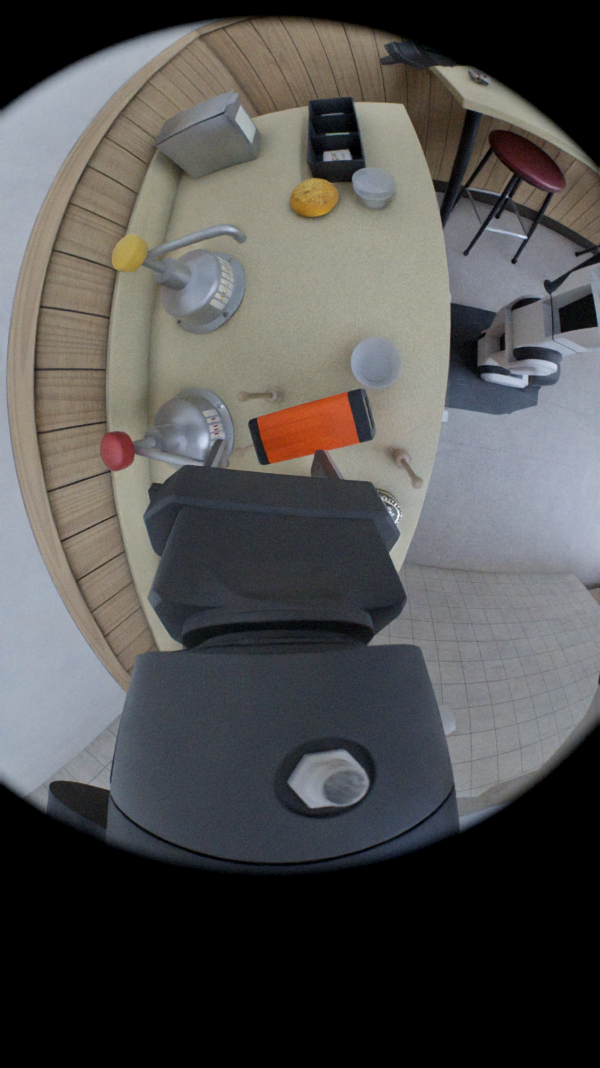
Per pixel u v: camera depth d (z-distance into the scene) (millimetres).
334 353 298
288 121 201
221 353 357
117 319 325
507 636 533
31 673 173
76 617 290
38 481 247
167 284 267
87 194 181
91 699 277
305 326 304
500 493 911
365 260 253
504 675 367
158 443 307
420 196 191
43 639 226
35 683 170
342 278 271
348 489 105
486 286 742
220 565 67
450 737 242
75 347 282
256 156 247
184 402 338
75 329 273
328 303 286
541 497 799
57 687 211
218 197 297
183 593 56
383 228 230
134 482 428
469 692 374
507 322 408
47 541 258
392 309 258
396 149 168
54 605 267
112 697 338
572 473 685
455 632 661
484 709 280
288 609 51
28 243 143
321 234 263
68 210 172
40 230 146
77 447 319
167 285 270
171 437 319
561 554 735
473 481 968
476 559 1004
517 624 566
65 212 170
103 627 359
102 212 224
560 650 296
